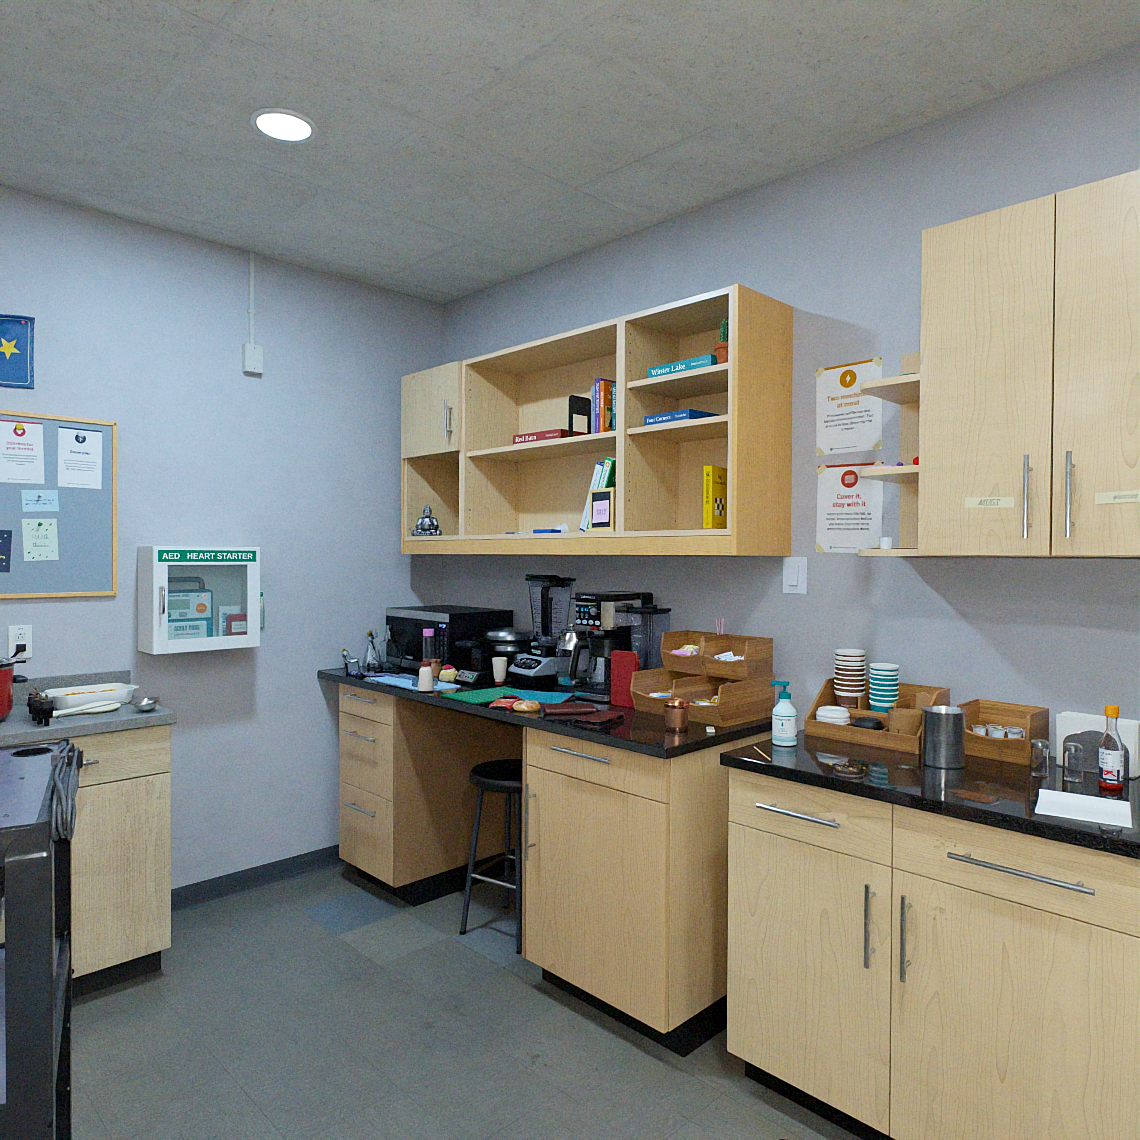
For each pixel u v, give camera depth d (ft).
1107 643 6.685
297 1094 7.005
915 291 7.798
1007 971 5.450
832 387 8.413
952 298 6.502
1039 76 6.961
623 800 7.663
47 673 9.474
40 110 7.577
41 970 3.647
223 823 10.931
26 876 3.615
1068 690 6.889
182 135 8.014
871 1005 6.132
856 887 6.213
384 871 10.705
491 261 11.408
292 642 11.588
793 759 6.807
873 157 8.090
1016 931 5.409
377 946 9.657
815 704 7.866
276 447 11.387
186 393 10.528
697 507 9.621
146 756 8.717
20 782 4.358
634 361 9.222
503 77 7.008
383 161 8.527
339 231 10.369
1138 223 5.612
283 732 11.510
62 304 9.536
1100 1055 5.068
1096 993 5.082
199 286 10.627
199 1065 7.395
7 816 3.796
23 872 3.609
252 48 6.631
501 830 11.779
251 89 7.213
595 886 7.932
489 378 11.529
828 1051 6.386
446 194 9.296
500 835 11.766
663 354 9.587
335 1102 6.905
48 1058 3.666
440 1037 7.842
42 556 9.392
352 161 8.531
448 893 11.133
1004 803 5.617
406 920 10.347
